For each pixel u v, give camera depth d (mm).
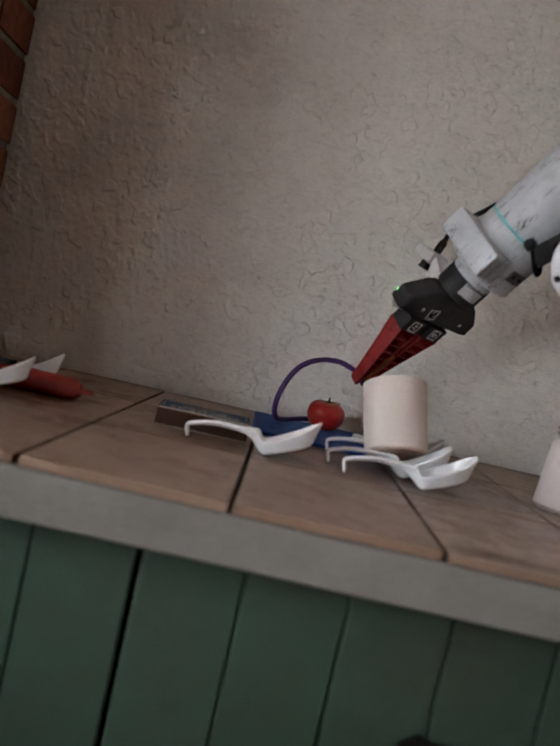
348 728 576
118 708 577
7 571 571
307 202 1158
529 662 572
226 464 675
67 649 575
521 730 575
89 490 532
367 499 663
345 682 574
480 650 571
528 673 572
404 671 573
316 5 1138
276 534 533
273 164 1155
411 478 784
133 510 533
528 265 872
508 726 575
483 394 1175
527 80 1142
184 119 1152
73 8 1143
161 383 1179
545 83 1142
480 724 575
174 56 1146
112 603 572
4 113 1110
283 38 1142
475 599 534
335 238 1161
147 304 1171
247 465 702
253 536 533
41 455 547
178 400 1084
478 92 1144
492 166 1151
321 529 534
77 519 533
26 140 1156
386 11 1138
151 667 575
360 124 1149
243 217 1161
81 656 575
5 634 574
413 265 1163
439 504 720
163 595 571
